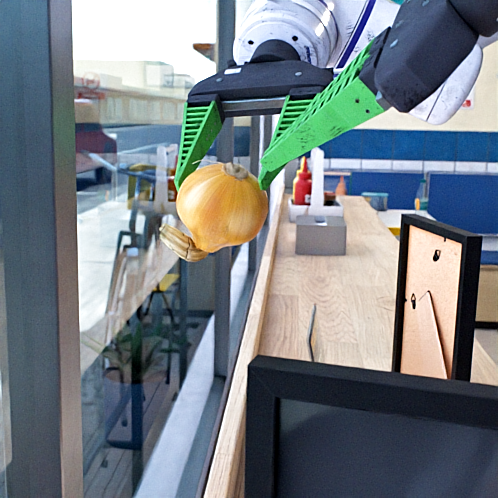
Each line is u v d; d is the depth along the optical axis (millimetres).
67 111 510
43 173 488
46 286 503
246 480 368
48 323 508
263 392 356
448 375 820
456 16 413
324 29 720
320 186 2316
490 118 4688
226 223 552
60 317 511
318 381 346
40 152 485
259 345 1092
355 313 1280
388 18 764
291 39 703
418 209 3738
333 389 344
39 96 478
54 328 509
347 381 341
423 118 815
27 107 480
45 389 518
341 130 485
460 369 786
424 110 797
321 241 1807
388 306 1332
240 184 558
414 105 413
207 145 642
